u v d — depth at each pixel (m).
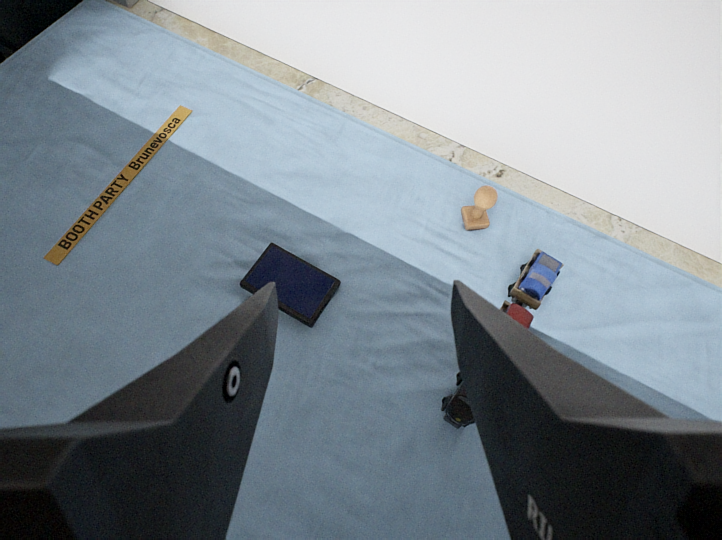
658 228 0.574
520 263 0.551
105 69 0.635
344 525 0.424
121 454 0.061
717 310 0.543
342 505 0.430
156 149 0.583
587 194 0.586
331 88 0.649
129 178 0.563
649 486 0.054
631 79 0.452
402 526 0.426
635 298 0.542
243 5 0.615
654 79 0.442
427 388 0.481
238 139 0.600
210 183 0.569
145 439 0.066
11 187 0.548
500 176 0.605
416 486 0.441
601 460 0.063
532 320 0.473
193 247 0.531
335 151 0.602
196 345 0.095
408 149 0.612
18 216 0.532
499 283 0.538
